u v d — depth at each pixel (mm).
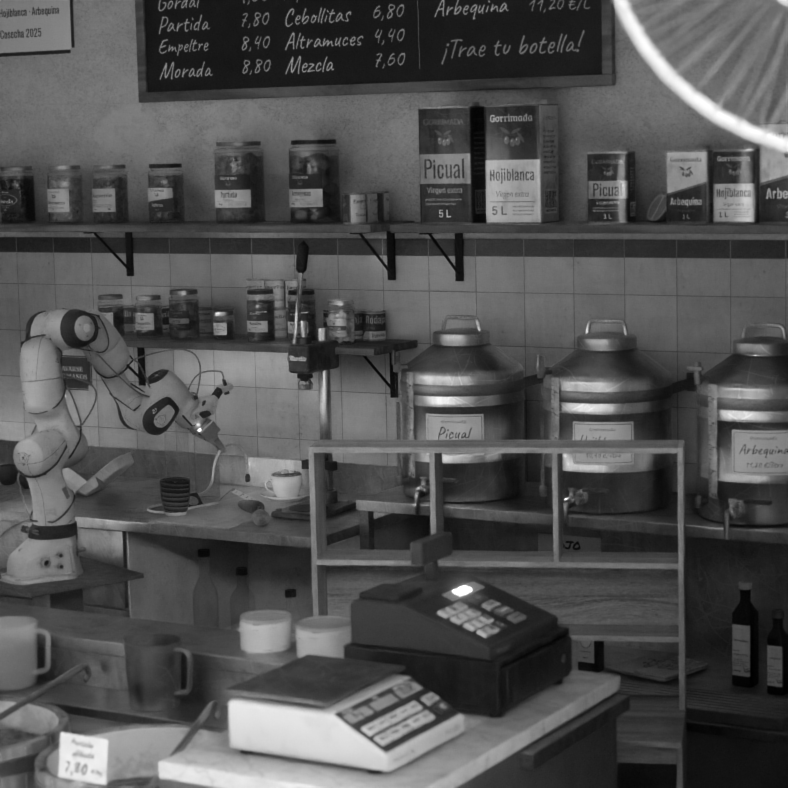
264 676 3546
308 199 5792
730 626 5488
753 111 5308
